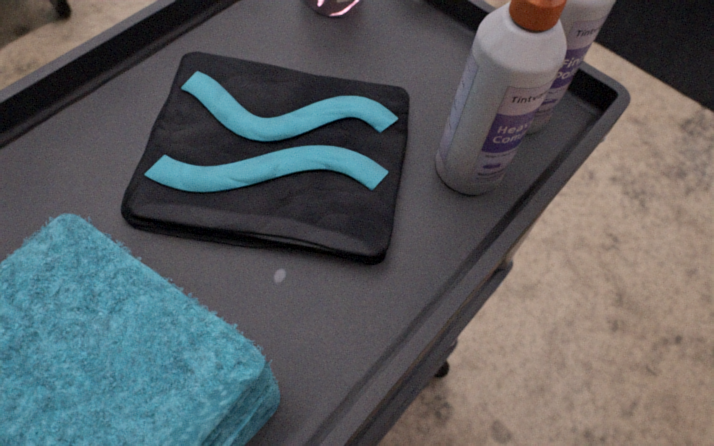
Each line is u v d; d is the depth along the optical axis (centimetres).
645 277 142.0
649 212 152.1
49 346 35.2
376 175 48.9
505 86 39.5
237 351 36.2
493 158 46.2
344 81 54.5
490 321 132.7
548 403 124.1
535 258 142.1
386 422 71.4
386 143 51.0
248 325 43.3
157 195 46.3
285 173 48.0
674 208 153.4
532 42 37.3
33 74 49.6
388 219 47.0
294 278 45.6
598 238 146.6
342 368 42.3
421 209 49.9
